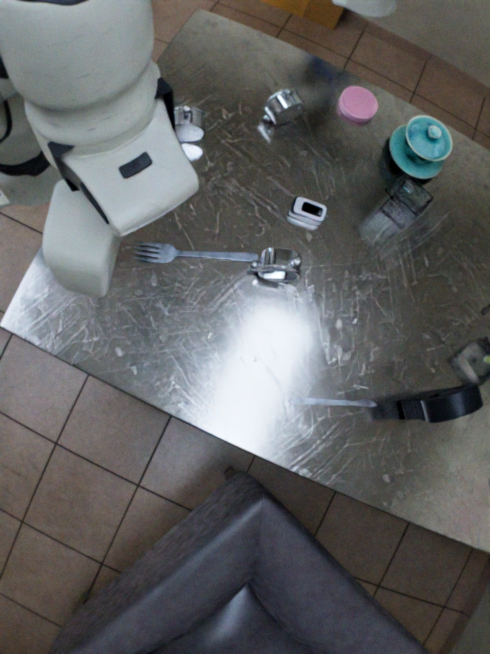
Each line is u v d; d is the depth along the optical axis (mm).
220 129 976
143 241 929
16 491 1674
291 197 973
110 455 1733
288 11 2054
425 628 1773
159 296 919
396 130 1001
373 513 1812
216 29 1008
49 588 1638
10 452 1690
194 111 904
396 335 962
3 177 821
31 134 727
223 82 991
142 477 1738
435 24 1864
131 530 1706
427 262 990
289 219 967
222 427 902
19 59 232
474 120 2093
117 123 306
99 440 1735
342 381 938
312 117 1003
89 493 1706
